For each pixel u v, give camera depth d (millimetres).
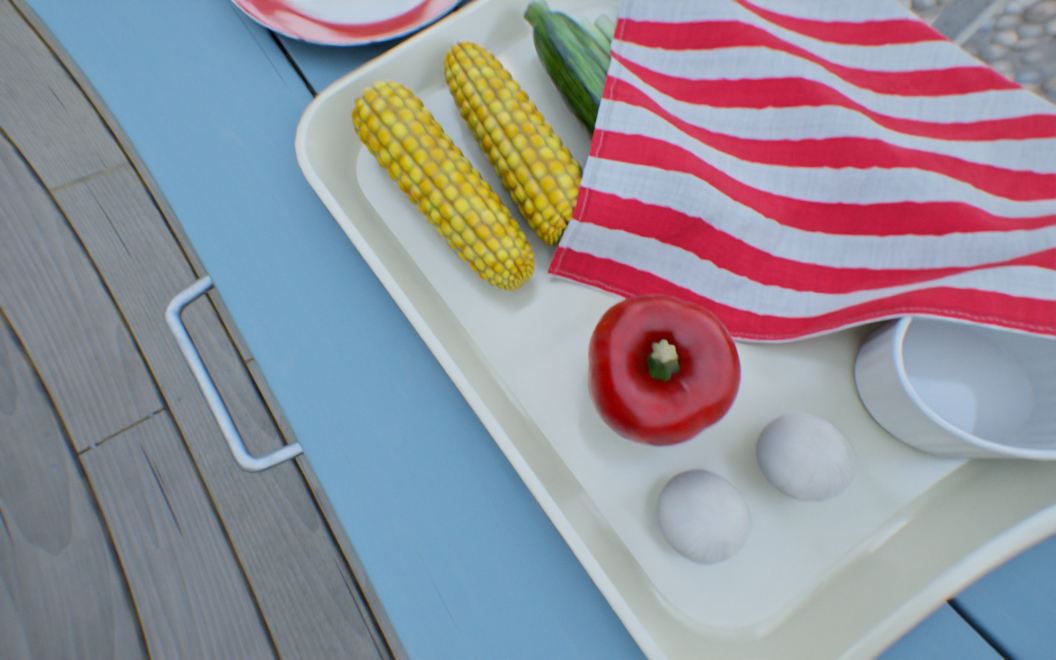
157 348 935
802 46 418
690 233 355
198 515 851
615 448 345
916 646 313
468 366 346
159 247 992
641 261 368
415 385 364
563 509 311
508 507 338
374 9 459
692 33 414
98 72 447
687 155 354
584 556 301
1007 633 315
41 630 819
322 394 364
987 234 349
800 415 315
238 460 359
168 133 430
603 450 345
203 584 822
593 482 339
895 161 367
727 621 315
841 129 377
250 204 410
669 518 298
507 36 442
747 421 348
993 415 338
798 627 306
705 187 347
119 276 977
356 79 405
